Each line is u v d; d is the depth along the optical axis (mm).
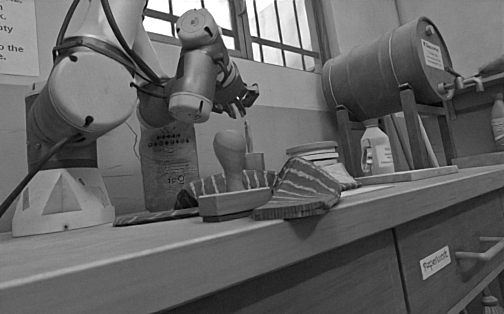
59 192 425
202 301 207
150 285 159
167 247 170
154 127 578
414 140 972
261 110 1074
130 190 757
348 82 1148
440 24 1769
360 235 276
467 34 1672
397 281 360
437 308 398
